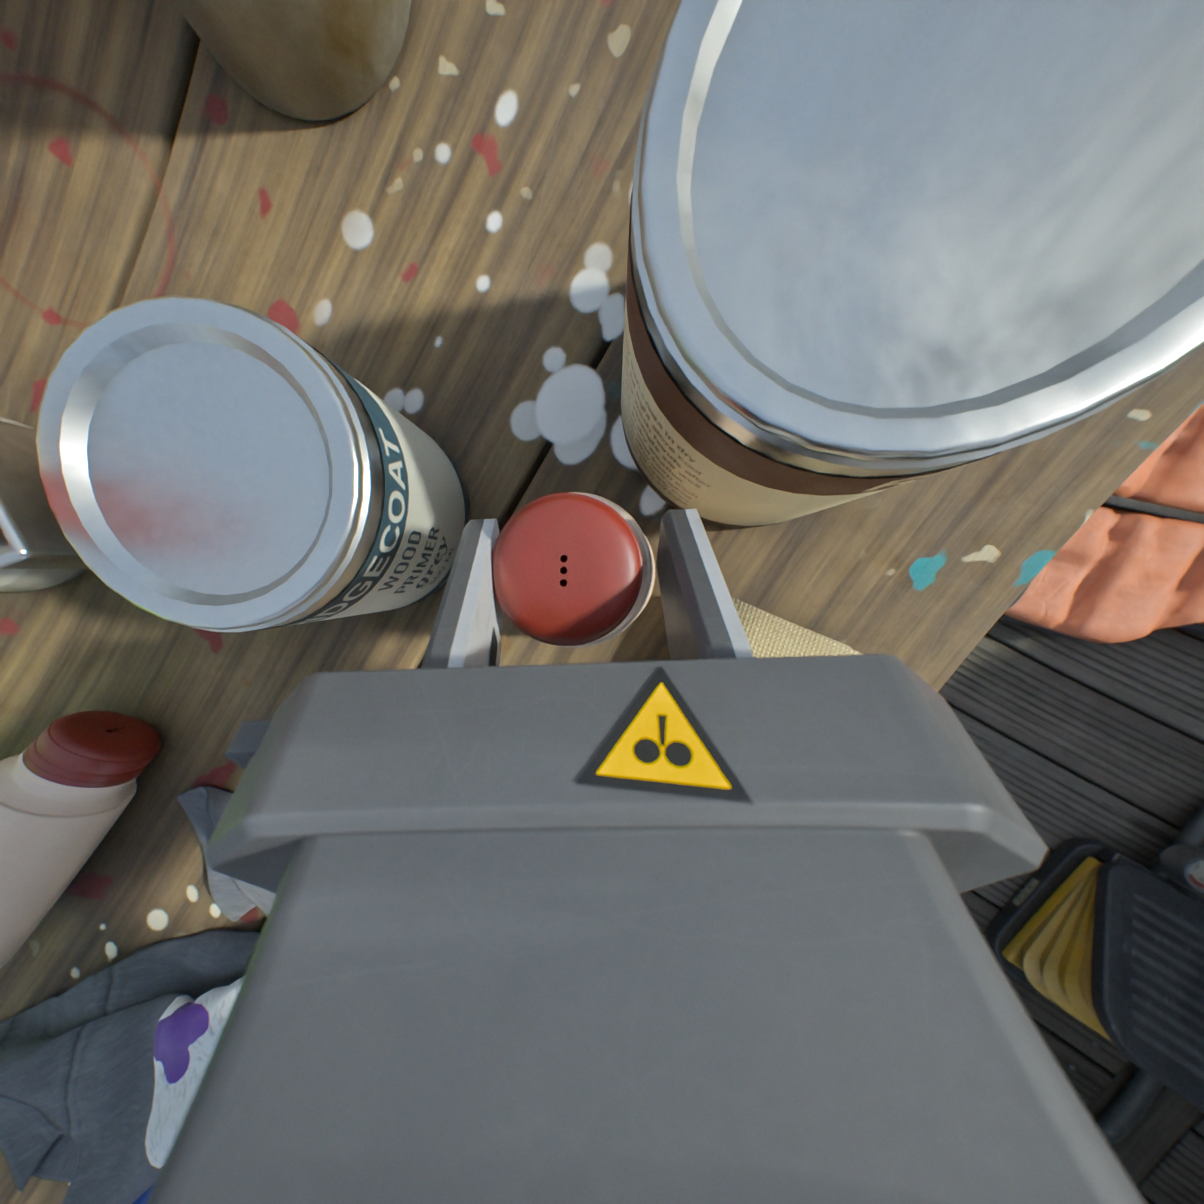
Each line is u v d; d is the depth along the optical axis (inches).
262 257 8.90
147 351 5.26
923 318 3.66
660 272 3.71
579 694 2.75
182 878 10.16
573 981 1.98
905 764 2.39
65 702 10.08
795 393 3.69
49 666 10.04
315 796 2.46
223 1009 8.61
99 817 8.96
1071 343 3.60
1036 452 7.89
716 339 3.70
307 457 5.18
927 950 2.01
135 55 8.84
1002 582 8.08
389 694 2.83
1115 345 3.51
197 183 8.91
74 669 10.00
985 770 2.72
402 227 8.60
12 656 10.09
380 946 2.11
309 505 5.23
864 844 2.26
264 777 2.57
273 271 8.90
